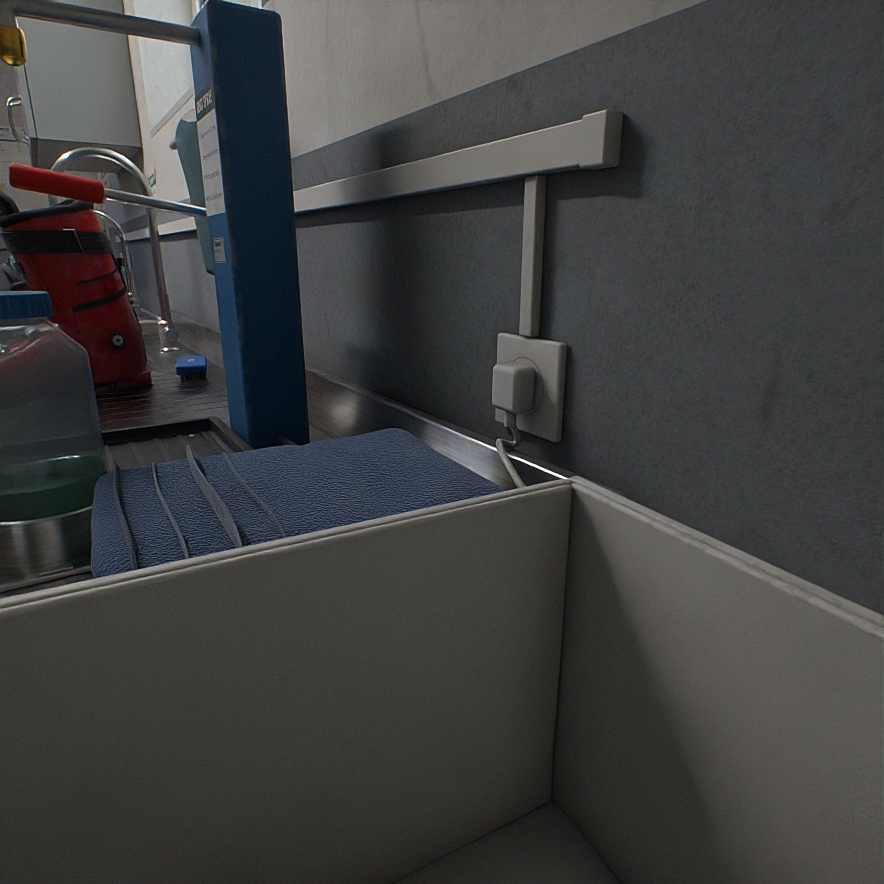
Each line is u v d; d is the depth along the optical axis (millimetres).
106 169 2510
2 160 3144
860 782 160
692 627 202
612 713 245
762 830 189
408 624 223
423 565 220
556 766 287
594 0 415
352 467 456
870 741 156
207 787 201
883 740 153
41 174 711
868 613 158
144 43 1782
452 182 560
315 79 807
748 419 369
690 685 207
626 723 238
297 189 921
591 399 477
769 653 178
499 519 231
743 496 380
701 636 199
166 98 1845
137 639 177
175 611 180
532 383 511
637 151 405
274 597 194
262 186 682
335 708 217
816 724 168
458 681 243
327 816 229
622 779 246
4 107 3098
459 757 255
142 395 1128
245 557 187
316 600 202
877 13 283
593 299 458
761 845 190
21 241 992
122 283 1131
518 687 261
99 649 172
